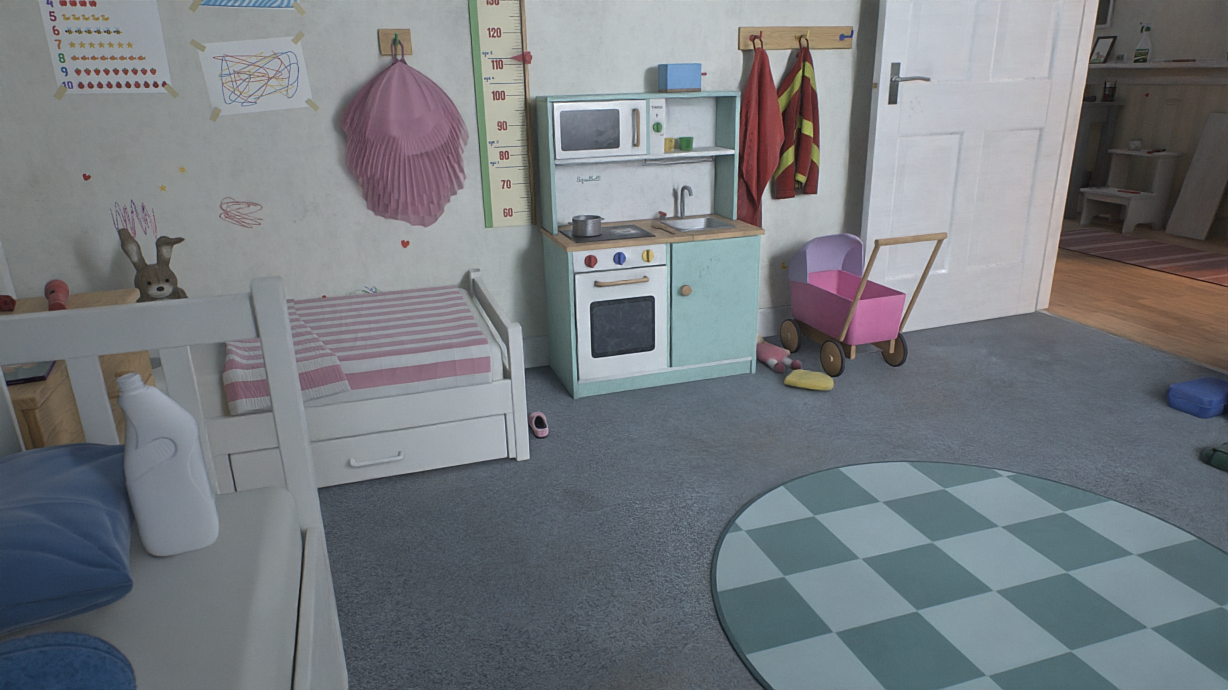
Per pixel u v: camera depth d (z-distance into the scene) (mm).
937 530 1908
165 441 1024
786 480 2167
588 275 2596
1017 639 1541
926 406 2617
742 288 2791
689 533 1929
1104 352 3066
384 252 2750
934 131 3074
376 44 2543
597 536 1925
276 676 900
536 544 1898
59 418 1307
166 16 2345
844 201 3264
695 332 2787
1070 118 3330
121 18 2311
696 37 2861
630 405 2677
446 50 2613
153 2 2323
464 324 2354
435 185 2670
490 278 2897
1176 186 5222
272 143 2537
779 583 1725
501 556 1854
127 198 2458
